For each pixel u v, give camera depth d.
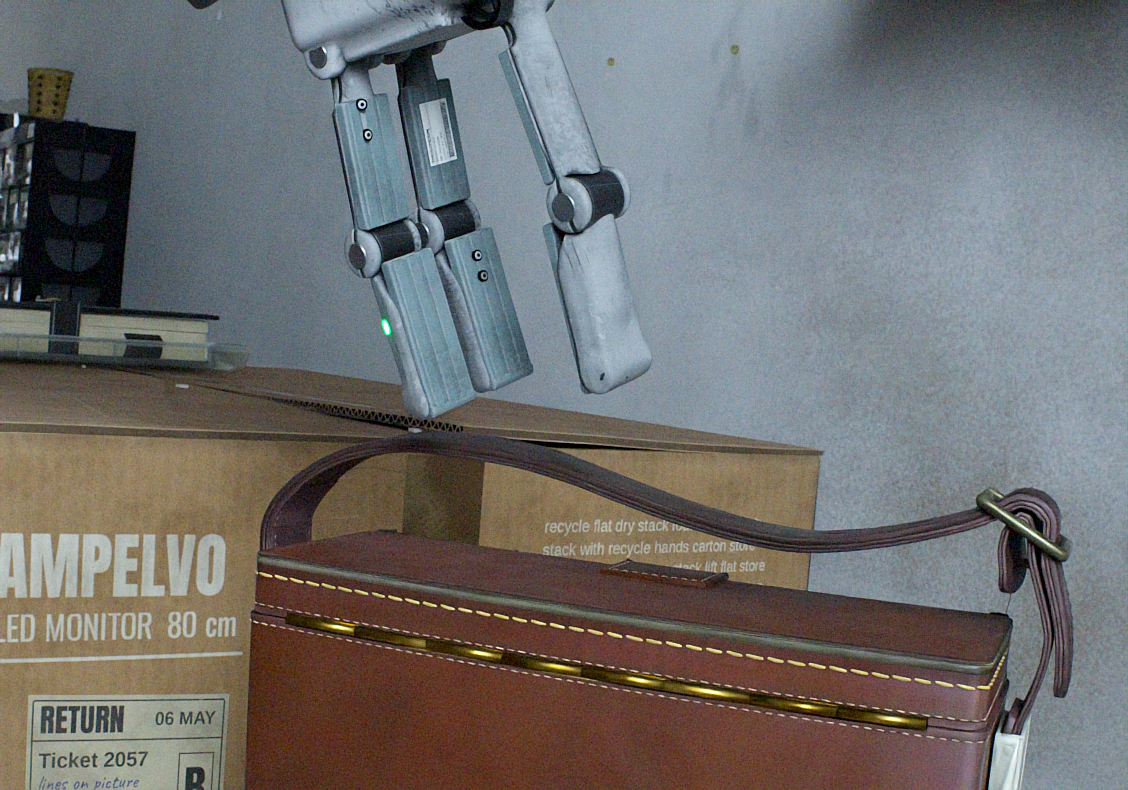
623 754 0.413
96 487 0.662
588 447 0.885
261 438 0.712
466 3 0.382
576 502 0.826
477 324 0.446
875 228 1.093
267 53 1.969
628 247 1.328
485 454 0.458
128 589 0.675
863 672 0.387
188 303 2.151
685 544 0.876
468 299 0.444
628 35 1.337
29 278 2.286
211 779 0.707
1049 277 0.964
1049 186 0.965
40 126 2.271
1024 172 0.982
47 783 0.656
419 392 0.431
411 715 0.438
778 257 1.175
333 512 0.737
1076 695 0.933
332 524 0.737
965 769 0.377
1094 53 0.934
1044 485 0.963
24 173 2.292
